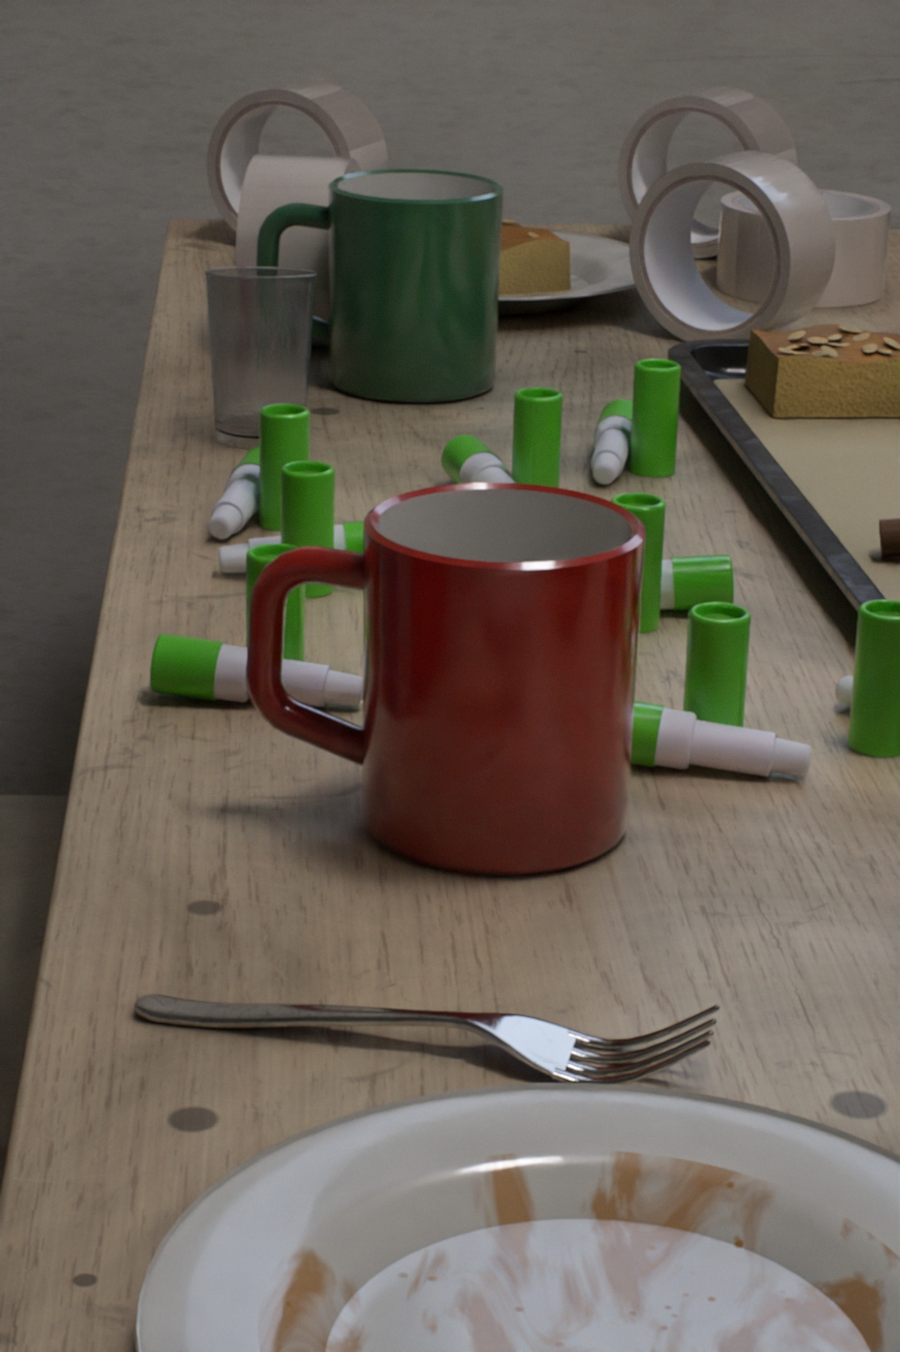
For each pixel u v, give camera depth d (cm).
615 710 80.8
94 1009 72.7
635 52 186.6
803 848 83.6
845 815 86.1
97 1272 61.0
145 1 183.4
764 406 130.3
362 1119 64.0
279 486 111.0
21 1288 60.3
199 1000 73.3
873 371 128.5
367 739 82.4
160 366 136.2
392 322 129.1
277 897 79.4
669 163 189.4
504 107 187.4
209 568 107.0
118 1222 63.0
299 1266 58.9
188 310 147.5
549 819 80.5
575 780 80.4
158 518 112.9
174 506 114.5
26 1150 65.8
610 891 80.4
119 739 90.3
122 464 194.3
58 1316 59.4
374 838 83.5
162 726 91.5
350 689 92.8
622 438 120.7
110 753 89.2
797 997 74.4
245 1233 59.6
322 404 130.2
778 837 84.3
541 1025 71.3
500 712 79.0
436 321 129.2
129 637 99.5
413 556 78.3
